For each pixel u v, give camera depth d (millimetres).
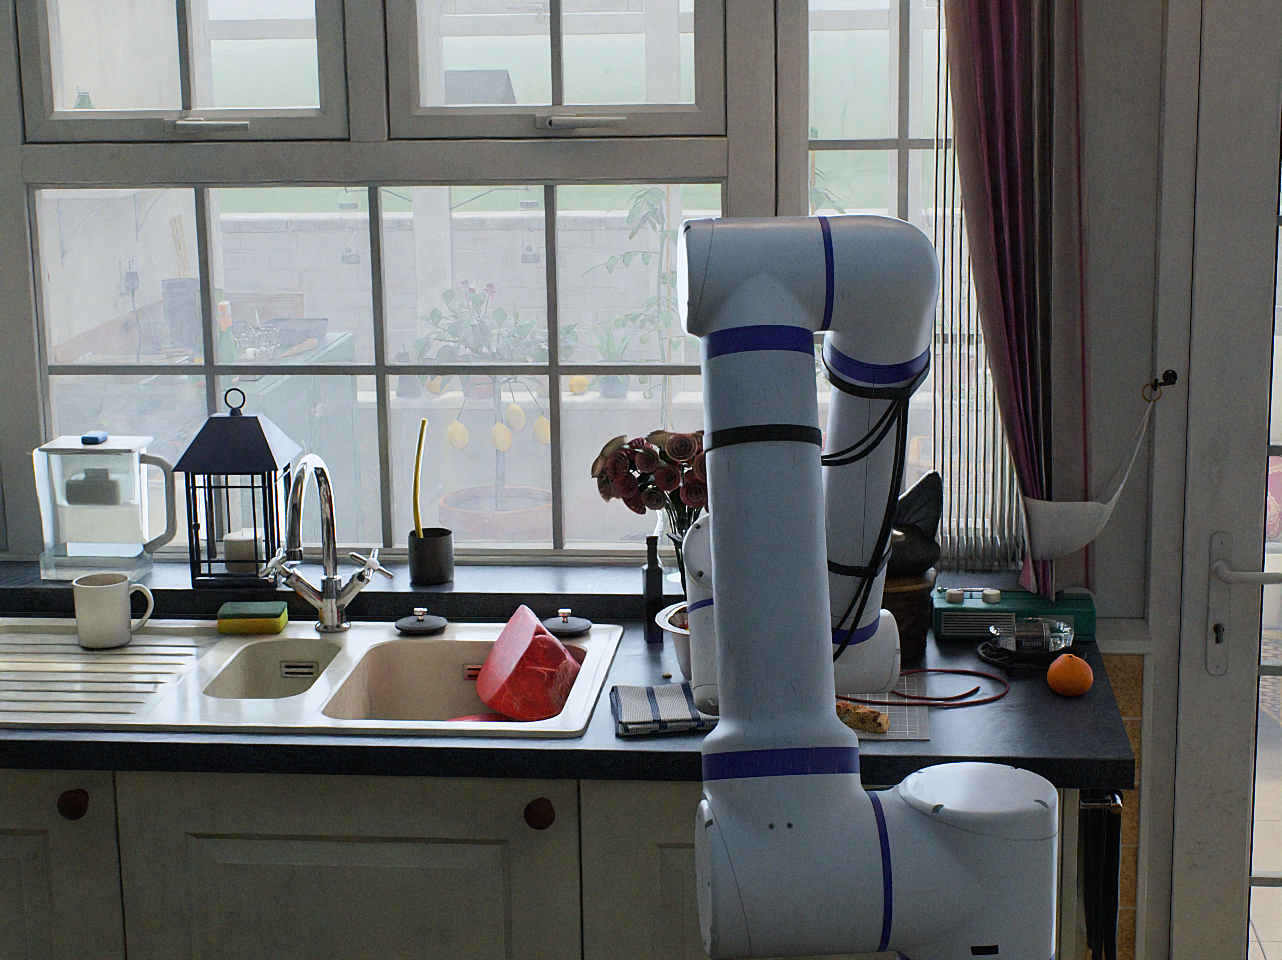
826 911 2201
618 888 2943
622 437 3416
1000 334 3223
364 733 2950
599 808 2922
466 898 2968
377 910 2984
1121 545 3464
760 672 2250
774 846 2202
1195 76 3256
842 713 2935
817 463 2313
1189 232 3303
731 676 2269
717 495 2303
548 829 2935
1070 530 3202
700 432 3398
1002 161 3124
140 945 3030
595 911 2953
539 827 2897
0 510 3722
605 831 2928
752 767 2219
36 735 2968
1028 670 3125
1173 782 3481
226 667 3246
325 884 2984
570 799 2924
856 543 2583
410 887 2973
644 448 3375
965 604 3315
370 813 2956
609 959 2965
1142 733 3405
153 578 3591
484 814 2940
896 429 2482
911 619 3212
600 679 3134
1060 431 3254
